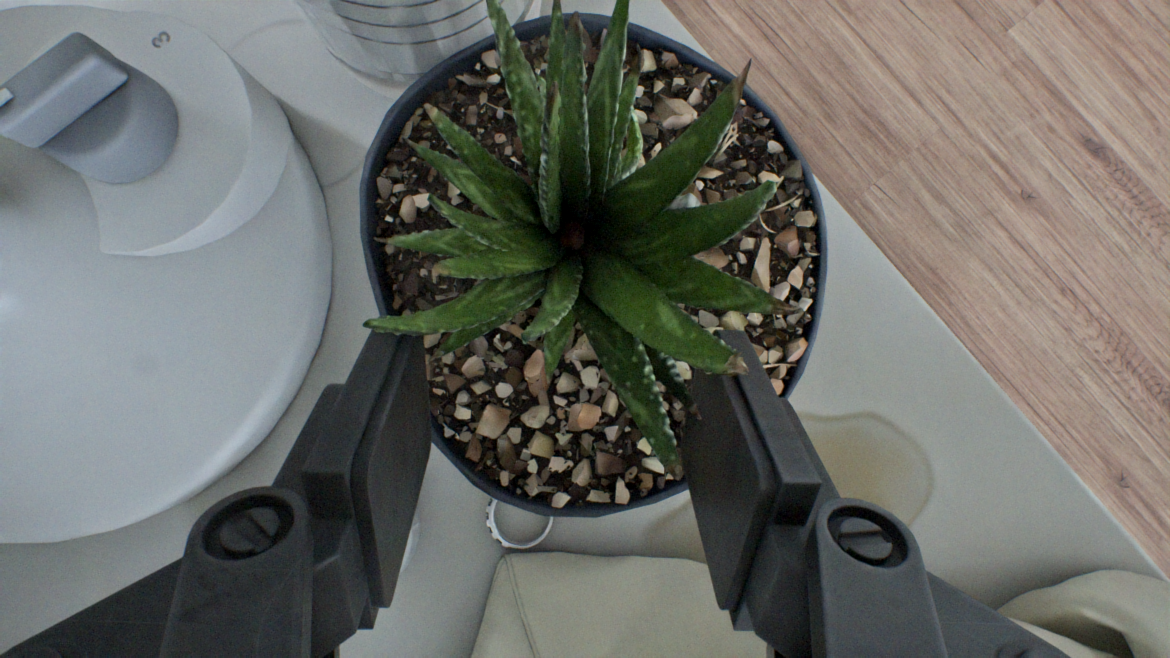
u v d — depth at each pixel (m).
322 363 0.188
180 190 0.156
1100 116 0.968
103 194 0.156
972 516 0.186
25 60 0.169
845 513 0.078
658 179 0.103
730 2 0.978
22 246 0.146
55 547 0.183
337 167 0.193
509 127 0.138
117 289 0.156
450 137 0.095
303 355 0.178
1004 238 0.950
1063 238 0.951
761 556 0.083
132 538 0.183
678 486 0.129
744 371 0.065
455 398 0.133
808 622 0.077
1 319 0.147
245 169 0.158
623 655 0.171
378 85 0.174
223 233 0.165
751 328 0.133
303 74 0.196
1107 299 0.944
